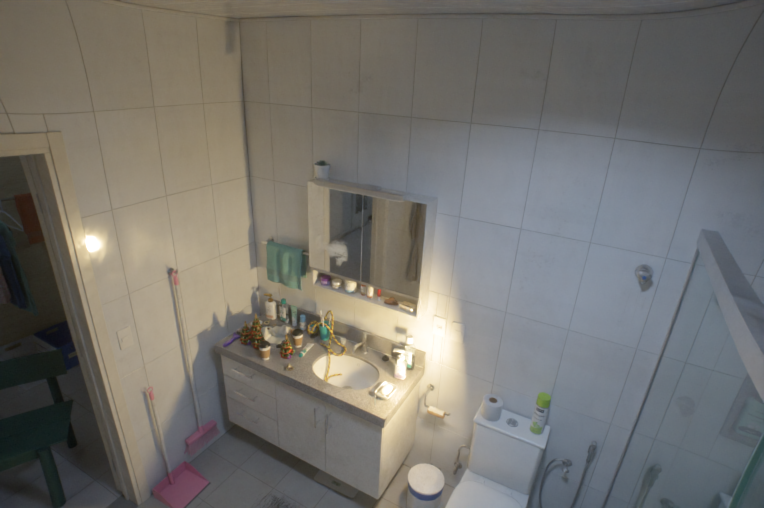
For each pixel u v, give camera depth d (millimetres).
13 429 2507
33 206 3255
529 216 1988
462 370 2452
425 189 2197
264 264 2968
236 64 2472
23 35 1616
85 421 3136
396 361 2603
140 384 2391
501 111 1898
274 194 2711
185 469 2807
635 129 1673
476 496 2237
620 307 1922
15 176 3387
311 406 2455
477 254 2175
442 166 2113
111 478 2716
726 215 1617
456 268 2258
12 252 3121
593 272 1931
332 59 2213
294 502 2640
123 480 2523
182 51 2156
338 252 2436
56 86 1715
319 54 2239
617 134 1710
